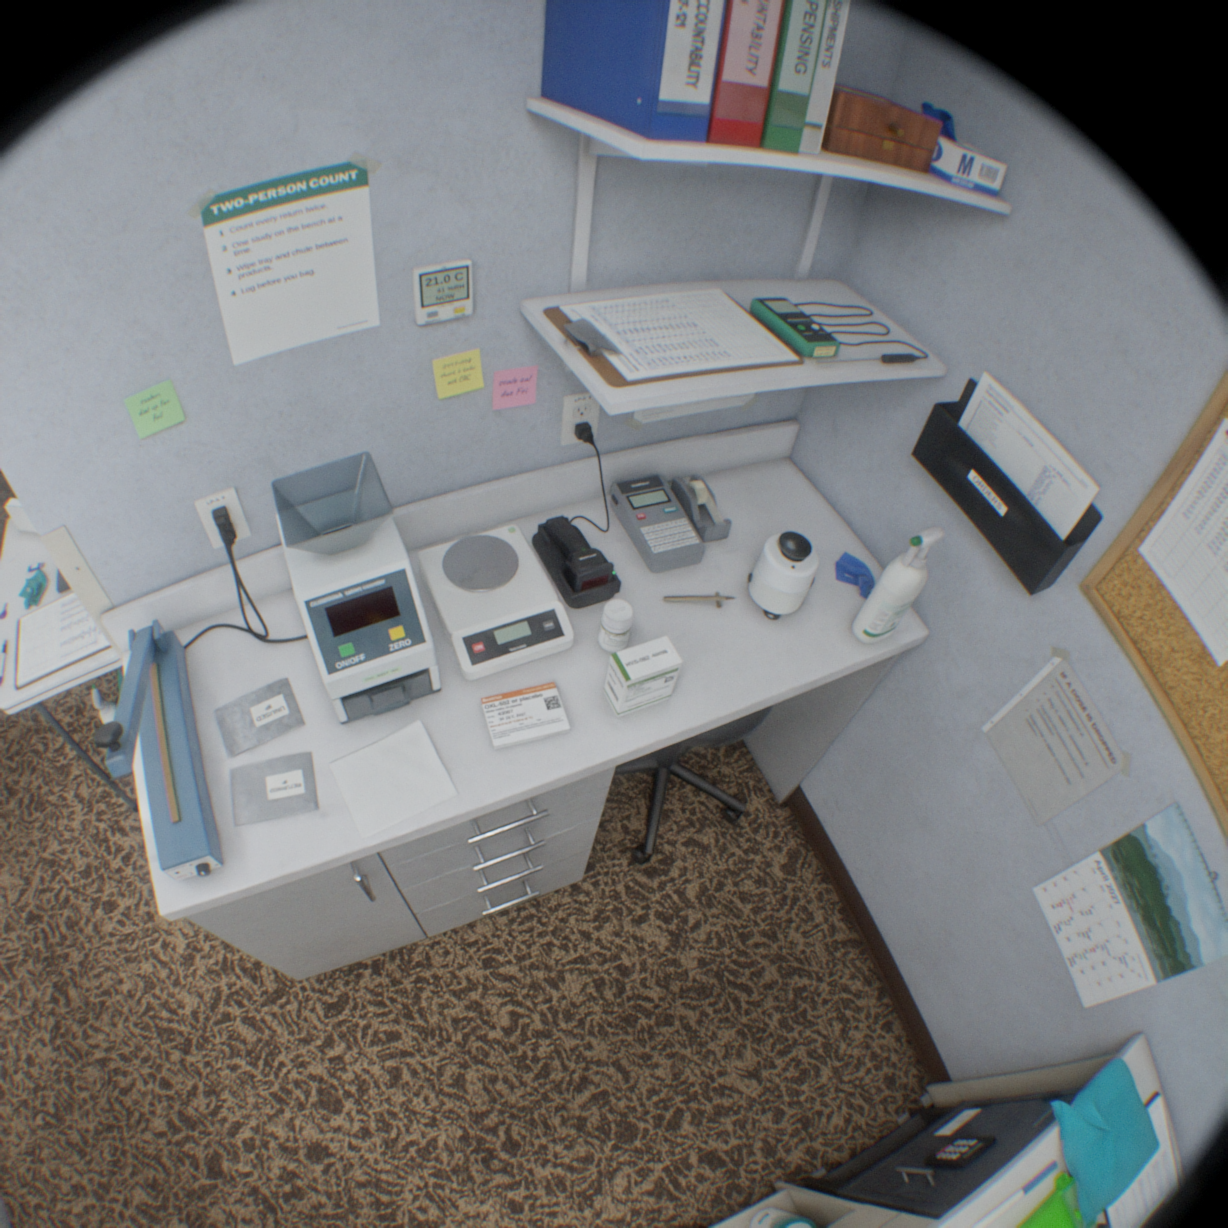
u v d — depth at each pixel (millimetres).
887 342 972
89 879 1824
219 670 1164
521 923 1867
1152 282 518
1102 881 973
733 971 1818
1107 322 632
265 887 1009
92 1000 1642
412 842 1151
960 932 1432
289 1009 1706
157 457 914
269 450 1009
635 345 878
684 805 2055
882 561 1358
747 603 1282
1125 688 854
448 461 1195
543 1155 1557
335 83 542
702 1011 1762
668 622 1250
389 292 861
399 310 895
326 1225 1410
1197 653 687
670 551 1284
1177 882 793
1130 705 851
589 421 1232
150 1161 1428
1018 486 930
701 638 1237
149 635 1053
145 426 854
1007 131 576
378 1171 1506
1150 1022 860
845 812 1799
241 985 1725
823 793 1879
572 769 1105
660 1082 1664
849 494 1377
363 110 593
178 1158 1449
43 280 578
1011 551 946
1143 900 875
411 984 1768
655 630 1240
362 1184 1483
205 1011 1676
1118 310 602
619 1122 1608
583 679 1185
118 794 1839
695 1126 1603
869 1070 1670
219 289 736
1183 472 616
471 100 630
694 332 909
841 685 1594
